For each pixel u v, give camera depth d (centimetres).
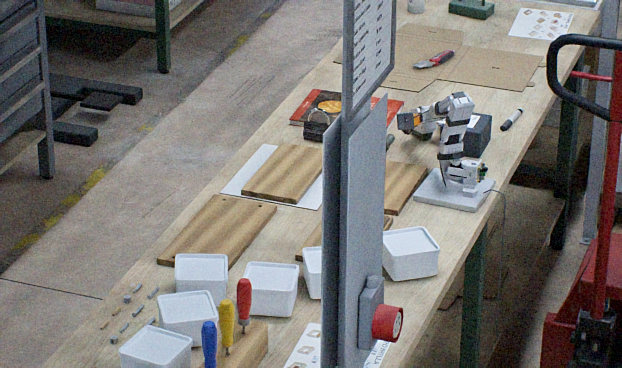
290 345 353.2
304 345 353.2
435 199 409.0
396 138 443.2
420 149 437.3
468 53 494.2
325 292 285.3
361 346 293.2
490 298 492.3
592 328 443.3
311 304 368.0
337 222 285.2
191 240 390.2
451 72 481.7
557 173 546.4
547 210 542.5
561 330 479.6
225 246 387.7
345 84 273.7
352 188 274.5
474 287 435.9
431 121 419.8
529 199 549.3
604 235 430.1
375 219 291.4
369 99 276.8
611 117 415.3
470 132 429.9
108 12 696.5
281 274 366.6
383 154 289.3
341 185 282.5
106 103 642.2
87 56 705.5
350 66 260.7
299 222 401.6
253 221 398.6
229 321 332.2
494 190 410.8
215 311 351.5
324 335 289.0
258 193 411.3
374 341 295.1
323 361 291.1
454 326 479.5
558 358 484.1
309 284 368.5
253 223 397.7
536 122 452.5
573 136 541.4
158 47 684.3
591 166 553.7
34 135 591.0
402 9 526.5
